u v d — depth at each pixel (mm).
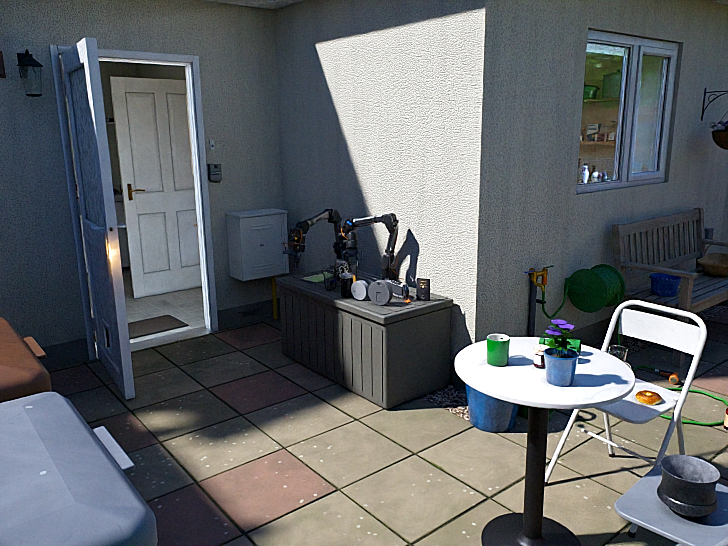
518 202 3513
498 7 3128
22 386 1315
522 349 2255
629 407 2361
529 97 3412
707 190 5097
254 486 2654
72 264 3988
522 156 3463
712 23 4634
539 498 2180
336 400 3482
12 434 1043
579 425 3158
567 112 3664
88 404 3483
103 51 3875
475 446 2964
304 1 4272
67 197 3900
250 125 4620
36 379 1337
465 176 3341
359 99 3959
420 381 3464
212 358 4154
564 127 3671
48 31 3681
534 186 3583
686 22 4382
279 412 3345
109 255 3318
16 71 3613
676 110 4518
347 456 2887
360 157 4043
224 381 3770
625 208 4297
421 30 3435
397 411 3337
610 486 2626
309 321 3827
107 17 3872
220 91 4424
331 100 4199
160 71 6509
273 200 4858
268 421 3244
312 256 4697
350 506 2504
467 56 3205
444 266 3575
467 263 3427
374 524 2389
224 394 3584
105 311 3756
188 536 2337
